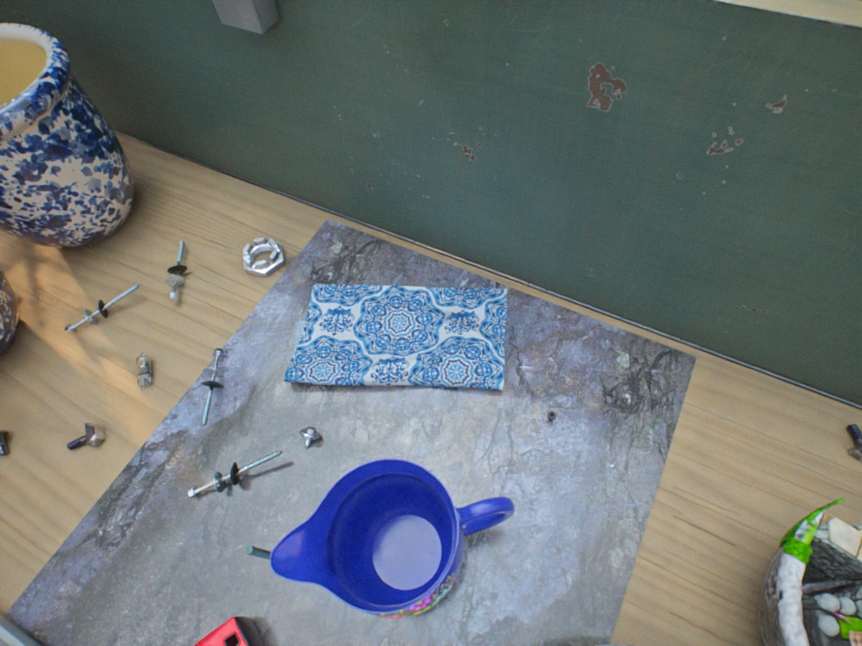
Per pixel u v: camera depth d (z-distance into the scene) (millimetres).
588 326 517
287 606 402
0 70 544
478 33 339
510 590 399
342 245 590
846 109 274
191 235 613
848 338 401
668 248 413
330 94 453
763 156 316
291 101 486
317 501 443
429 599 323
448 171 462
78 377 521
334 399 491
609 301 506
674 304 464
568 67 328
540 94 354
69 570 425
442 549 413
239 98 521
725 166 333
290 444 470
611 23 295
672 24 280
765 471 436
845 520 413
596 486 436
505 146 407
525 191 437
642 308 490
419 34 360
